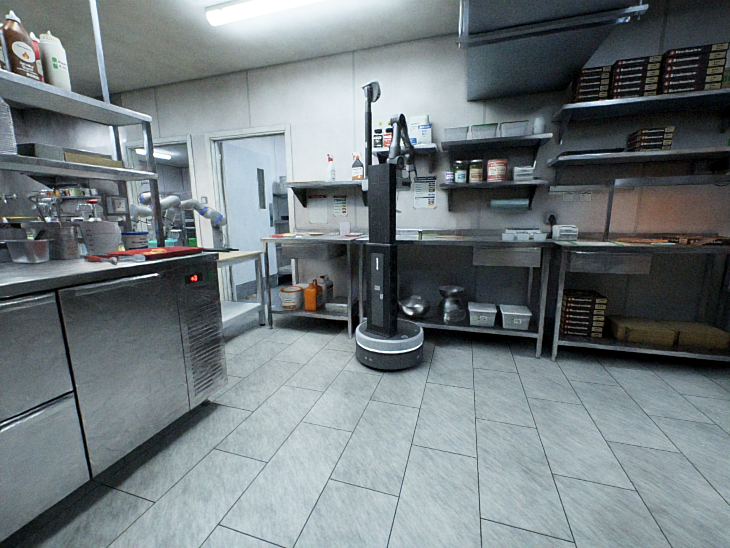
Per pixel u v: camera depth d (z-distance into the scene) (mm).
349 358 2431
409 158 2337
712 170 2320
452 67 2770
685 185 2429
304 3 2191
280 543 1055
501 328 2485
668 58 2081
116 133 1762
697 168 2358
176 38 2757
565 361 2348
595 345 2244
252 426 1649
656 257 2562
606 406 1792
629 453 1438
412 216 3097
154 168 1729
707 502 1190
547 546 1038
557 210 2716
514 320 2444
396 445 1502
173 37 2741
